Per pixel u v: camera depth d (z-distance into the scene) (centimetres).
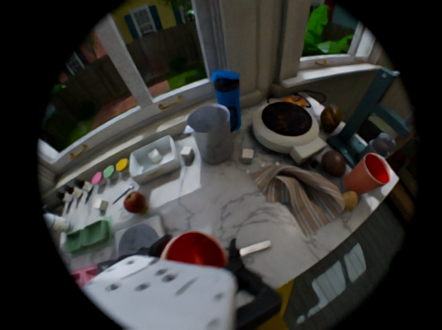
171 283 6.7
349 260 81.6
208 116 36.9
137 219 32.4
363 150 30.8
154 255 12.2
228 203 32.6
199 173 38.2
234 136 44.4
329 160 30.3
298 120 35.4
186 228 30.3
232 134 45.0
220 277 7.9
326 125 39.0
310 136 33.4
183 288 6.4
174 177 38.4
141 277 6.7
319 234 26.0
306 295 75.0
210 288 6.7
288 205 30.6
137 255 10.5
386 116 21.5
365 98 24.8
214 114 36.4
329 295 71.2
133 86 34.4
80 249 26.6
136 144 42.5
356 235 90.6
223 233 28.9
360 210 26.9
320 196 30.1
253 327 5.6
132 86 34.2
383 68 18.1
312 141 33.6
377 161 23.6
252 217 30.2
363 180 23.2
